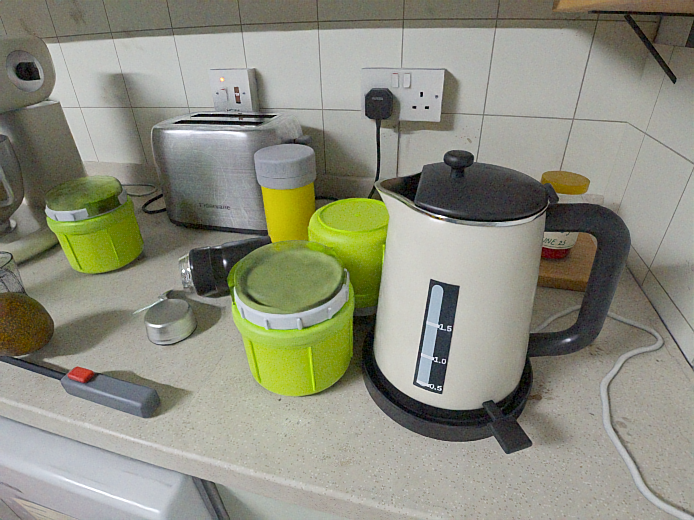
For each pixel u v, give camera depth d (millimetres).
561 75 630
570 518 288
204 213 694
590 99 637
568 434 350
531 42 616
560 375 411
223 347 459
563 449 338
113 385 381
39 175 721
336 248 421
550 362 427
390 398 370
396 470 327
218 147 621
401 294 324
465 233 270
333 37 687
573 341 353
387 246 343
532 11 594
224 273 514
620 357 421
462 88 679
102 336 478
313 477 324
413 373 340
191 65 777
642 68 594
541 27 602
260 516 423
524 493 307
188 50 762
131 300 542
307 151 566
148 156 920
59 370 430
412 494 310
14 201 632
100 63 823
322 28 683
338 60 705
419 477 322
